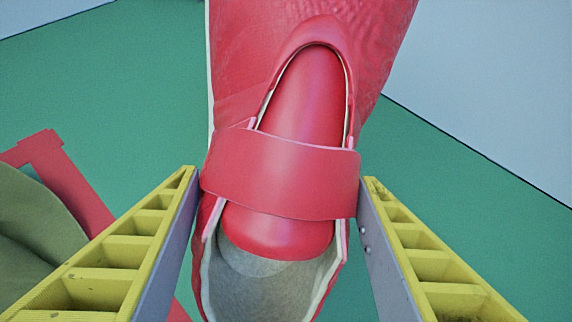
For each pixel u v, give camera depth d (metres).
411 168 0.314
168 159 0.311
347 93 0.108
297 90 0.108
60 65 0.386
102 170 0.301
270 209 0.098
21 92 0.357
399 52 0.331
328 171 0.100
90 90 0.363
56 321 0.064
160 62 0.396
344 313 0.235
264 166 0.099
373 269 0.102
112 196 0.285
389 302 0.088
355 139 0.121
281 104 0.109
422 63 0.320
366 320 0.233
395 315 0.084
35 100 0.351
